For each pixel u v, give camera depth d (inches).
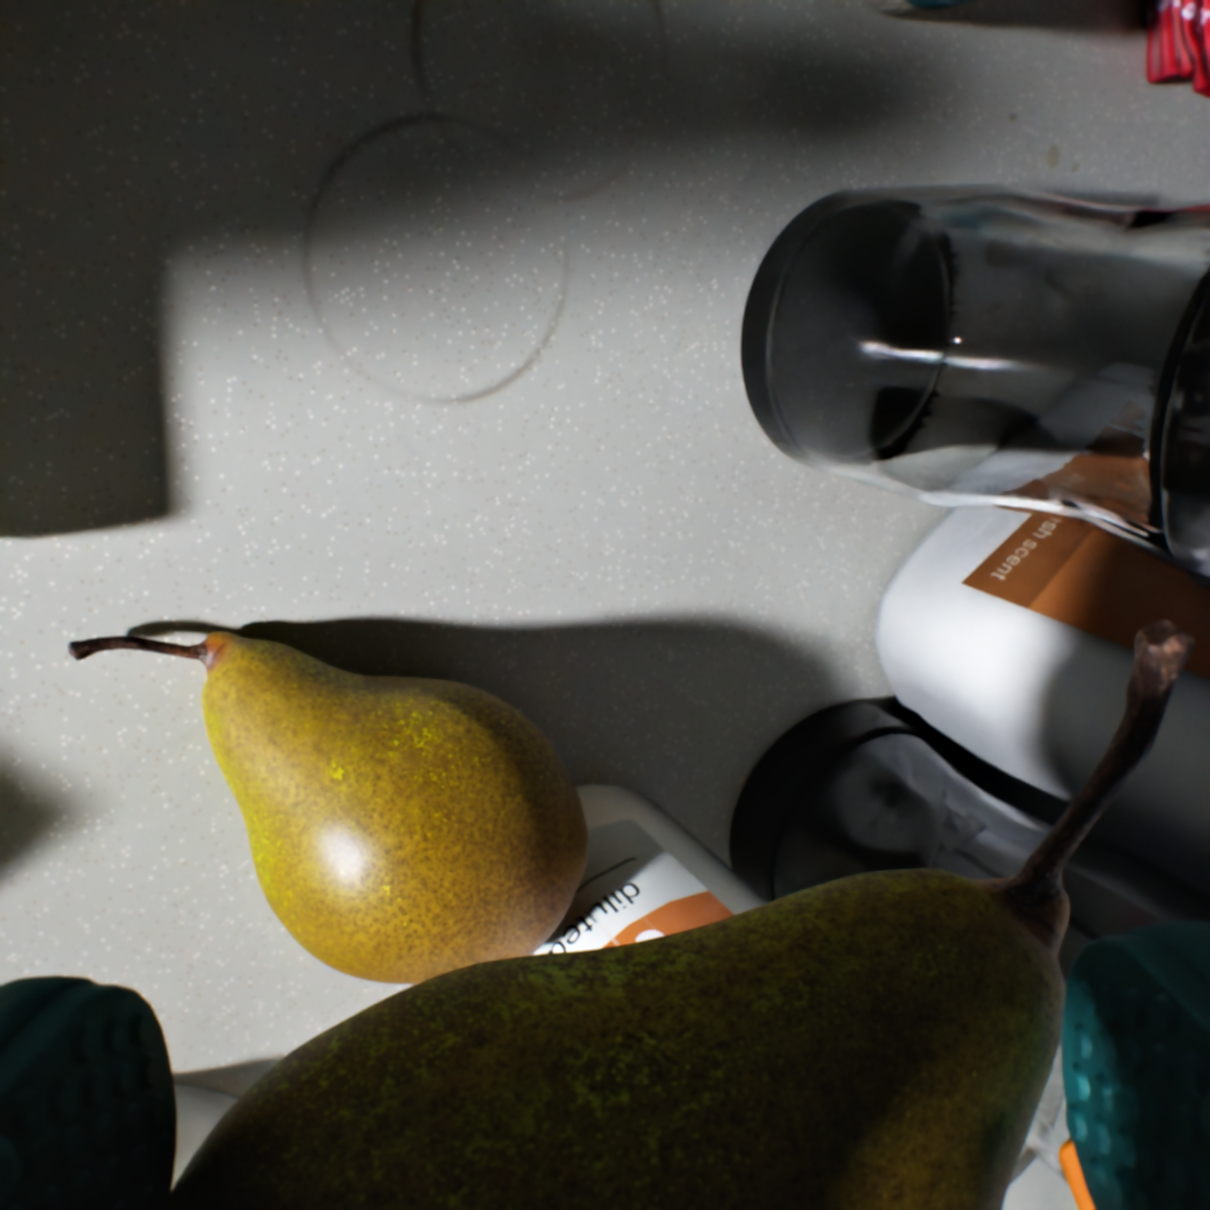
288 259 9.11
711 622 12.99
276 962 11.48
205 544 9.58
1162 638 3.51
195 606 9.73
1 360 8.25
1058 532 12.85
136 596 9.42
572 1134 2.99
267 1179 3.08
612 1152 2.95
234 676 9.26
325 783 8.76
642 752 13.14
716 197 11.03
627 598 12.22
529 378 10.66
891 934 3.56
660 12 10.02
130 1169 3.24
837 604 14.00
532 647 11.78
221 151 8.55
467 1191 2.87
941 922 3.62
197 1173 3.37
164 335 8.81
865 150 11.77
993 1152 3.29
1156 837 11.45
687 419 11.80
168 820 10.30
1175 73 13.18
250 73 8.45
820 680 14.34
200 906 10.79
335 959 9.08
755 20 10.55
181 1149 10.31
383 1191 2.91
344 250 9.32
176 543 9.45
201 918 10.84
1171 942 3.02
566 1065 3.18
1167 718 10.54
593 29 9.75
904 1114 3.14
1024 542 13.02
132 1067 3.27
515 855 9.00
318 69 8.70
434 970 9.09
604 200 10.41
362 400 9.87
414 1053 3.29
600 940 10.12
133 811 10.08
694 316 11.39
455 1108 3.07
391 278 9.62
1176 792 10.56
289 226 9.02
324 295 9.37
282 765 8.89
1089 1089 3.34
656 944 3.87
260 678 9.26
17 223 7.99
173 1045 11.17
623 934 10.06
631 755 13.07
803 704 14.33
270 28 8.41
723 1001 3.39
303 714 9.07
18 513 8.70
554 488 11.24
